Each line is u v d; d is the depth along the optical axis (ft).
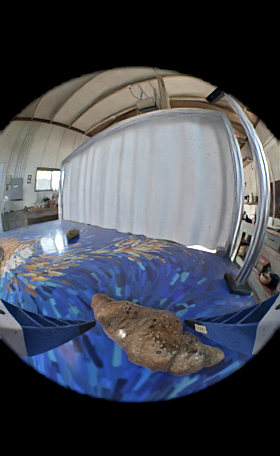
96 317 0.234
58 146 4.230
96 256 0.770
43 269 0.477
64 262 0.617
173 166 0.998
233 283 0.380
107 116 3.854
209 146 0.661
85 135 5.656
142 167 1.160
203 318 0.164
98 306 0.266
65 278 0.466
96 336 0.205
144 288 0.481
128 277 0.563
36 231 1.275
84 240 1.087
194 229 1.032
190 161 0.835
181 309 0.337
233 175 0.624
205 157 0.762
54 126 2.685
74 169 1.924
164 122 0.765
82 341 0.169
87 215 1.998
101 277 0.538
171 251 0.946
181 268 0.663
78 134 5.022
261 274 1.519
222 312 0.256
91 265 0.641
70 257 0.698
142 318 0.201
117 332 0.173
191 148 0.764
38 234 1.135
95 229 1.604
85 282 0.474
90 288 0.439
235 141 0.353
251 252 0.310
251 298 0.237
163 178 1.070
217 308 0.289
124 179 1.311
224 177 0.703
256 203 3.271
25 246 0.698
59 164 5.153
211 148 0.654
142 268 0.662
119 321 0.202
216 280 0.491
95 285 0.467
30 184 3.721
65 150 4.960
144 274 0.599
